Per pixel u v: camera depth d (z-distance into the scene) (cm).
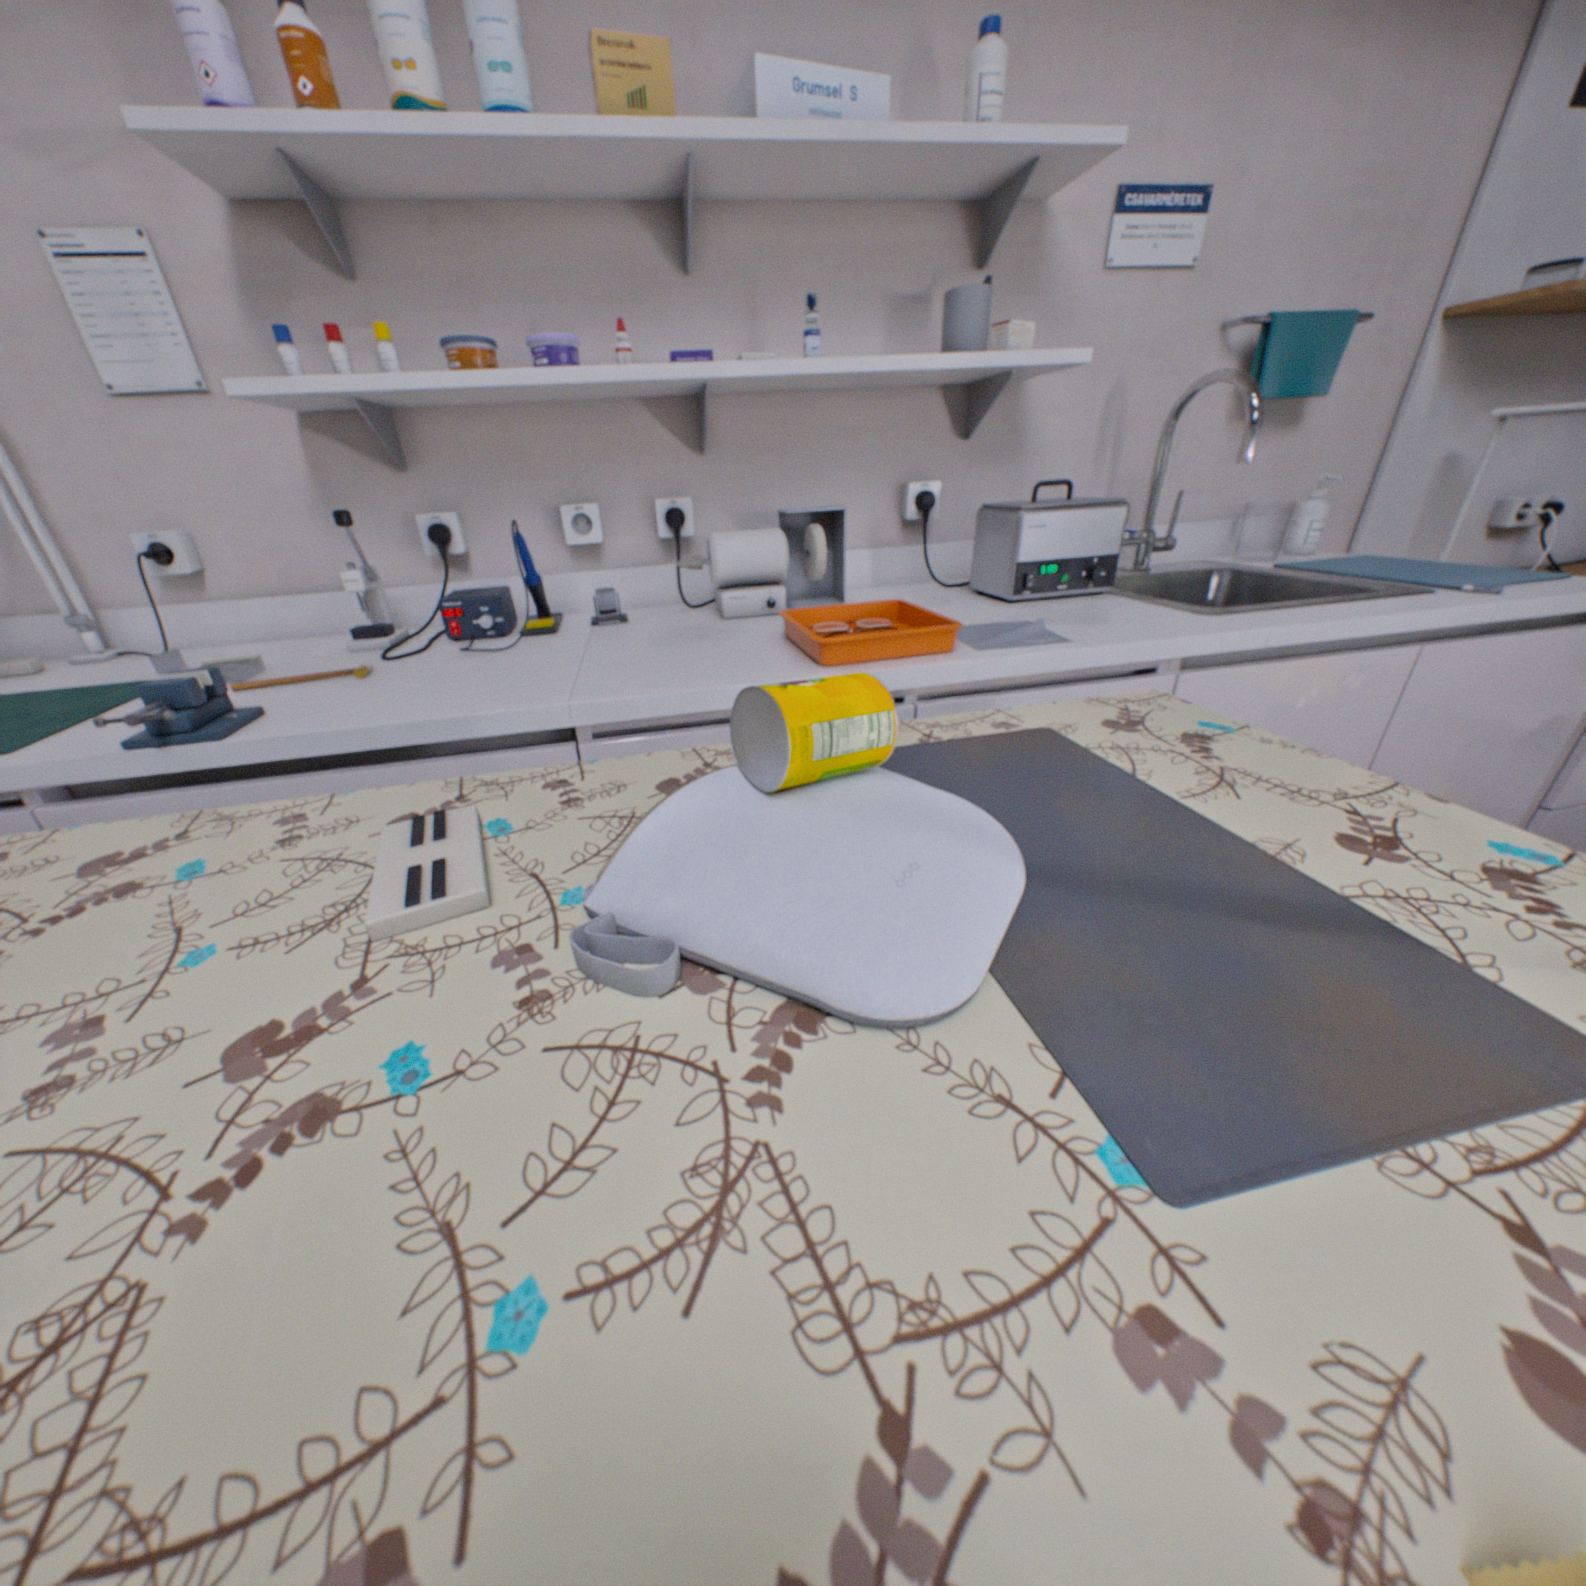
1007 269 112.5
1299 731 93.9
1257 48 105.1
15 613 108.0
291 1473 16.8
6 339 93.0
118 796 68.2
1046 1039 27.8
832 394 116.1
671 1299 19.9
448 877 40.0
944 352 105.0
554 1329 19.4
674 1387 18.0
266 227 92.9
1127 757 53.8
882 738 43.5
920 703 80.7
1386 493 143.7
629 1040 29.3
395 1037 30.3
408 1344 19.3
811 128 83.9
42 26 81.0
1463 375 134.6
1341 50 107.3
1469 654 93.3
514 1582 14.9
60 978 35.6
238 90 77.8
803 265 106.8
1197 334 123.2
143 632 111.5
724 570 106.4
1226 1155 22.8
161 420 100.3
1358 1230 20.6
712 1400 17.7
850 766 43.5
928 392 119.0
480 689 78.8
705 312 107.1
